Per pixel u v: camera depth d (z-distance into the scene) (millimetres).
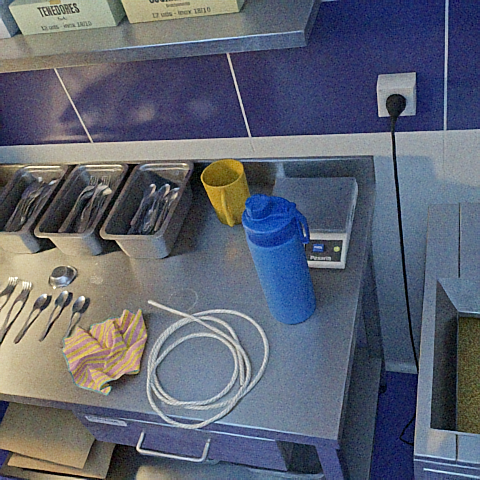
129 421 1161
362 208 1345
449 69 1198
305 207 1311
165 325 1244
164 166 1475
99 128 1566
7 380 1241
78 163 1601
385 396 1981
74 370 1176
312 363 1098
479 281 1075
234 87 1362
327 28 1198
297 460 1637
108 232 1359
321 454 1123
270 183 1471
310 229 1262
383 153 1396
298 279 1082
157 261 1382
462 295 1095
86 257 1450
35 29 1135
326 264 1228
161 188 1439
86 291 1369
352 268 1232
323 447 1097
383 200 1506
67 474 1812
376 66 1234
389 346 1987
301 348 1126
